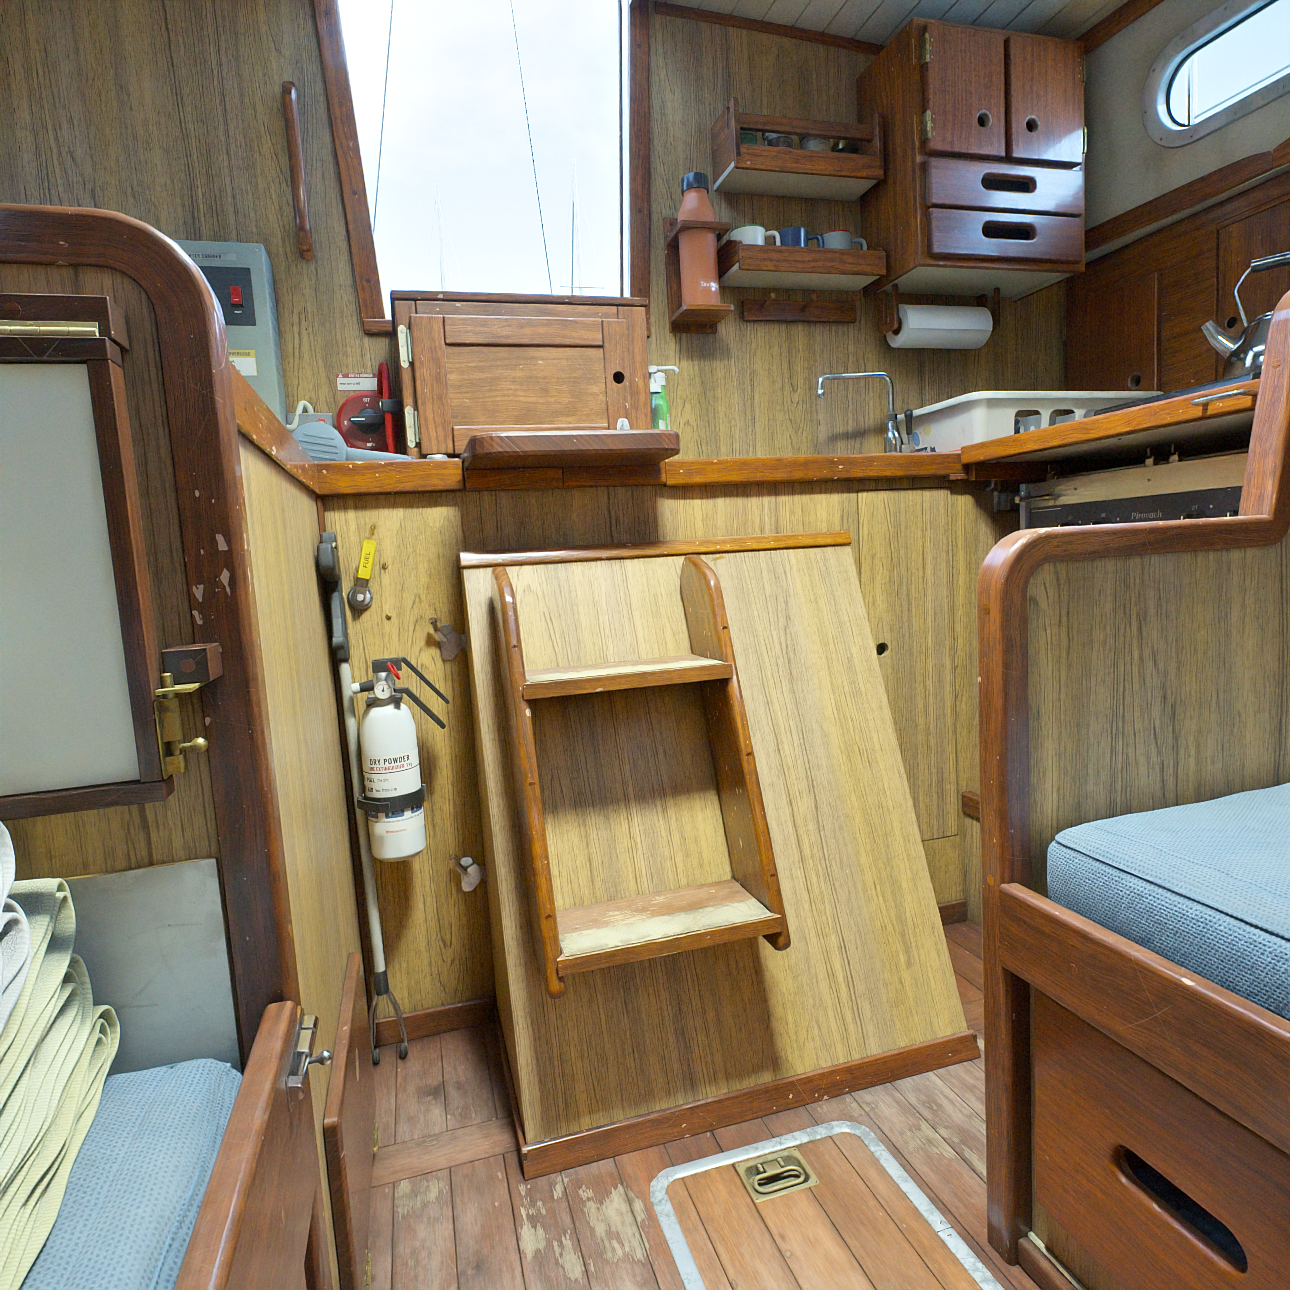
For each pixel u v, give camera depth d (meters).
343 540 1.270
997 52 1.665
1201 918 0.650
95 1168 0.471
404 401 1.392
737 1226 0.941
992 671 0.810
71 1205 0.445
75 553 0.527
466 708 1.346
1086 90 1.810
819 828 1.269
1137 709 0.857
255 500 0.726
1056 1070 0.791
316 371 1.567
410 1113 1.172
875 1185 0.989
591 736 1.224
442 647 1.324
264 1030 0.583
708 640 1.221
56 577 0.525
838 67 1.816
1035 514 1.548
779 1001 1.177
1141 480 1.321
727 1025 1.150
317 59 1.523
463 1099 1.196
